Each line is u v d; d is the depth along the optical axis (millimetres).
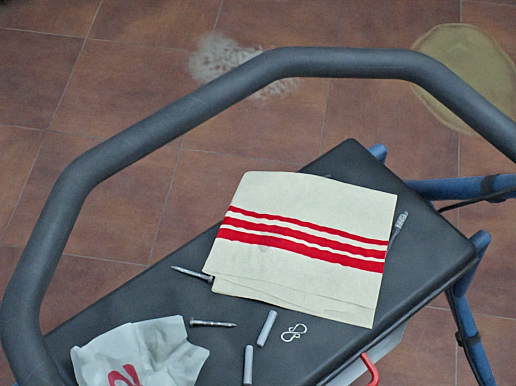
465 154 1732
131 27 1955
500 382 1423
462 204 895
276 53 795
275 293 827
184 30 1951
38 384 607
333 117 1790
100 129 1760
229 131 1761
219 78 777
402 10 2006
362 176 928
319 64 797
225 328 810
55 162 1703
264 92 1832
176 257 859
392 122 1784
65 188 694
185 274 847
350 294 832
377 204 899
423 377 1426
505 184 838
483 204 1654
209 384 775
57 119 1775
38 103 1803
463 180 905
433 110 1807
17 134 1748
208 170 1696
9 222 1611
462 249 870
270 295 826
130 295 831
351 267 851
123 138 727
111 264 1556
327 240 867
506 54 1917
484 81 1862
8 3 2001
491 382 1104
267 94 1829
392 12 2001
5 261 1556
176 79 1853
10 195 1650
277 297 825
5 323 626
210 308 824
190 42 1927
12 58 1886
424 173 1700
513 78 1870
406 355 1451
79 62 1881
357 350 810
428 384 1419
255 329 810
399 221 881
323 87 1844
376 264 851
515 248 1591
